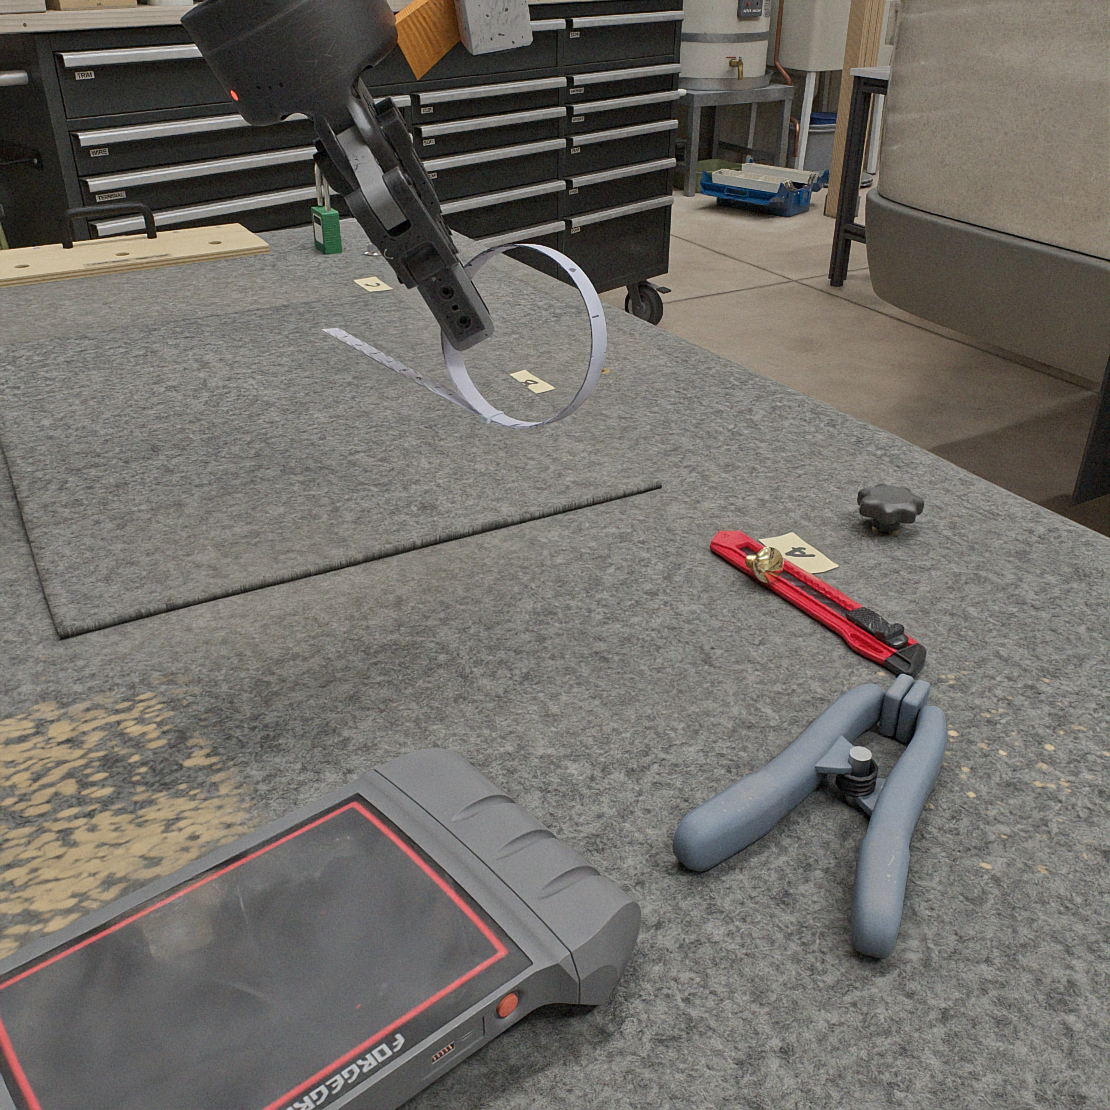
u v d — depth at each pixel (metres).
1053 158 1.860
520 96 2.798
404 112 2.565
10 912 0.408
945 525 0.676
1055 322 1.950
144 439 0.770
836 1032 0.365
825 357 3.306
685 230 4.685
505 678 0.536
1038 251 1.918
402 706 0.517
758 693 0.527
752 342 3.423
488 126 2.717
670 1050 0.359
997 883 0.423
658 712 0.514
